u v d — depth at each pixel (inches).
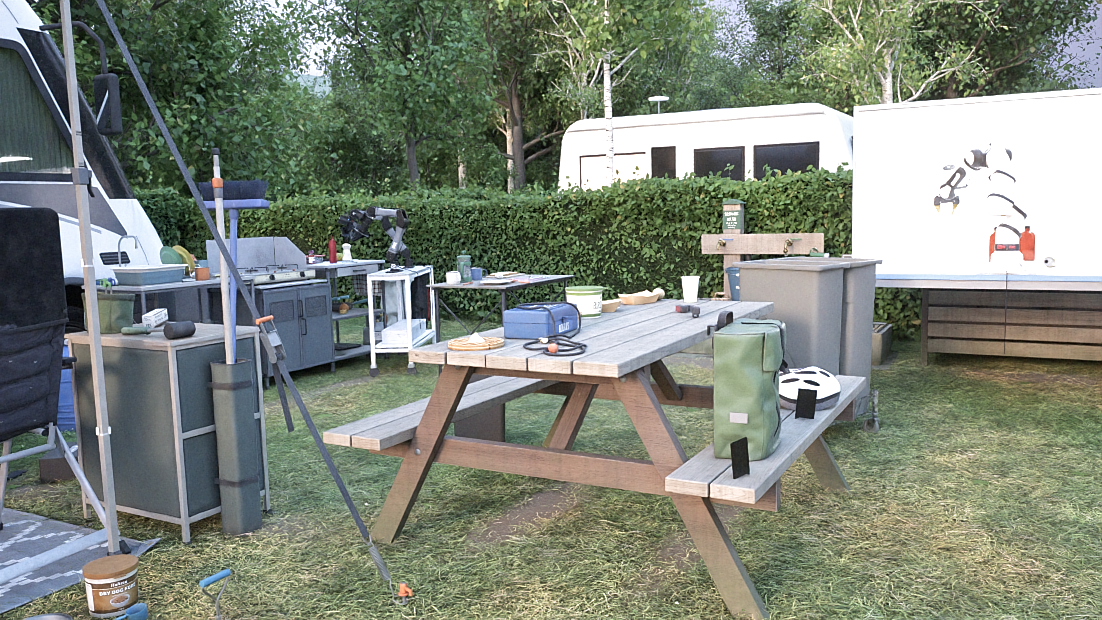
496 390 139.76
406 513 120.61
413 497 119.62
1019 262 176.67
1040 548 112.47
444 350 106.36
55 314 117.06
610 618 97.87
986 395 202.69
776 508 96.04
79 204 111.41
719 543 97.83
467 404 130.22
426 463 117.09
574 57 1399.38
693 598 102.03
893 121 229.15
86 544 116.93
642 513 131.88
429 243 352.17
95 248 216.69
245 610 102.11
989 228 221.51
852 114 1107.57
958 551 114.51
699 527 98.79
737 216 278.00
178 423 121.81
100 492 132.51
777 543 116.81
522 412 199.00
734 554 98.01
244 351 132.00
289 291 236.63
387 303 289.90
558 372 97.65
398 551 119.50
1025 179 216.57
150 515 126.88
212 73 585.36
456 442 116.36
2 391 112.51
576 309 119.38
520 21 1360.83
